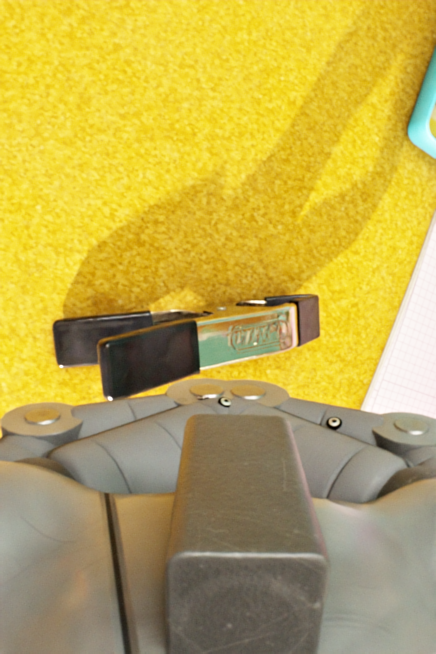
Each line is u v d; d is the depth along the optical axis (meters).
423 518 0.075
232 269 0.357
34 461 0.097
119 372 0.246
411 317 0.408
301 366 0.386
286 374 0.383
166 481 0.105
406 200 0.397
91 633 0.051
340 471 0.102
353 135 0.374
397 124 0.385
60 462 0.099
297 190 0.365
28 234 0.310
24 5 0.288
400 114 0.385
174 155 0.333
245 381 0.145
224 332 0.293
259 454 0.062
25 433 0.110
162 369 0.266
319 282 0.381
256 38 0.339
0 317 0.312
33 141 0.303
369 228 0.389
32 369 0.322
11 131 0.298
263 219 0.360
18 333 0.317
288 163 0.360
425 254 0.405
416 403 0.422
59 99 0.304
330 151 0.369
